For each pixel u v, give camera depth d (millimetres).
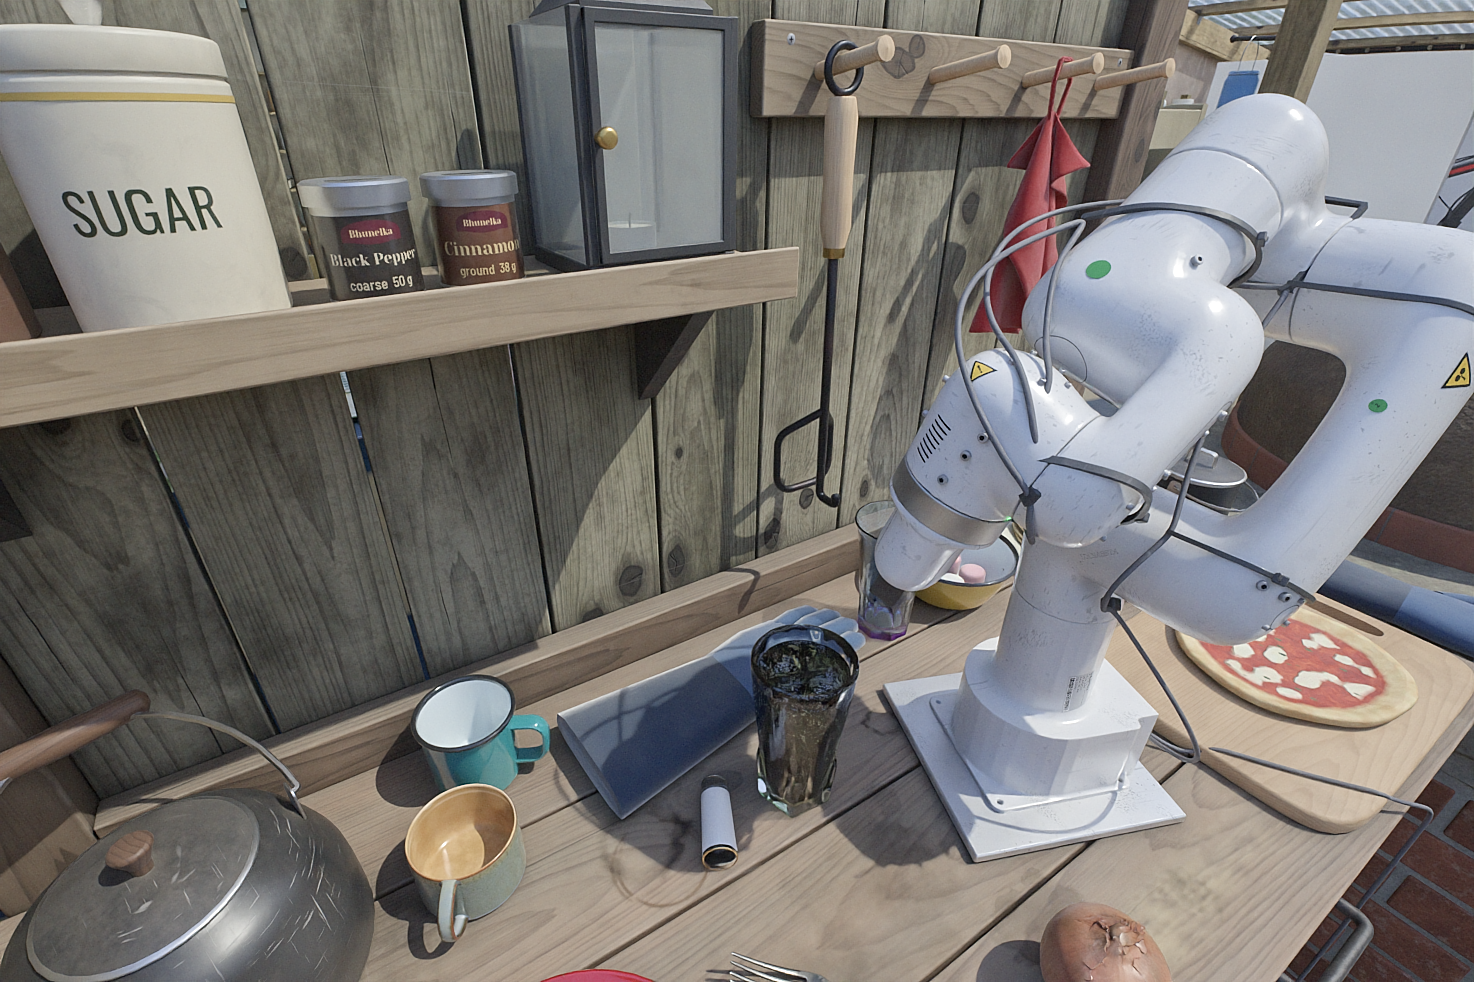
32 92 279
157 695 519
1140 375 371
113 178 300
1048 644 524
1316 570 387
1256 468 1250
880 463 872
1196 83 4437
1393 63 2857
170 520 476
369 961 471
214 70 323
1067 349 397
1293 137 373
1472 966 845
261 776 559
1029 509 369
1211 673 676
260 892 405
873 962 471
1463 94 2710
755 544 818
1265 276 430
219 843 417
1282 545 384
